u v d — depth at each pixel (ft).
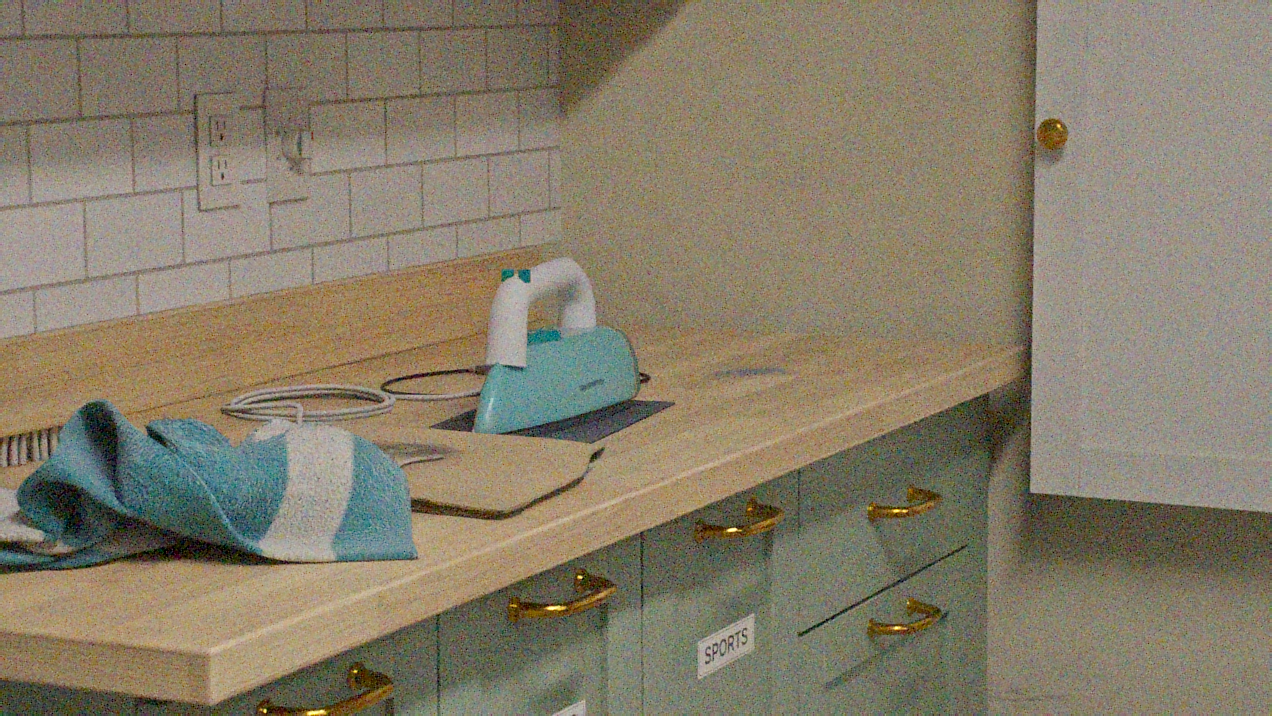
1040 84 9.618
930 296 10.326
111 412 6.311
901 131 10.298
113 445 6.479
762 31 10.505
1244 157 9.354
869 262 10.421
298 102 9.231
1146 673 10.126
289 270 9.270
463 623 6.593
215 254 8.883
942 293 10.303
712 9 10.589
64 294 8.206
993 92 10.117
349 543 6.340
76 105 8.212
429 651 6.455
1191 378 9.530
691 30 10.640
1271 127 9.302
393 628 6.017
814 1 10.394
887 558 9.142
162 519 6.166
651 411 8.349
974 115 10.161
